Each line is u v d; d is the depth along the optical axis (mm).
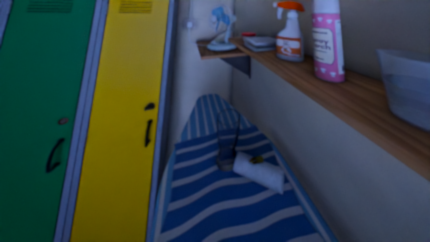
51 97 531
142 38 652
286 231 336
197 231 334
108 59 601
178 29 1089
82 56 575
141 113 615
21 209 475
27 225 475
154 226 342
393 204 268
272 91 647
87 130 554
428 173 131
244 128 632
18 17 529
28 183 487
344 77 296
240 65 862
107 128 572
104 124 571
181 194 401
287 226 344
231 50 864
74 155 532
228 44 902
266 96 689
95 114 566
